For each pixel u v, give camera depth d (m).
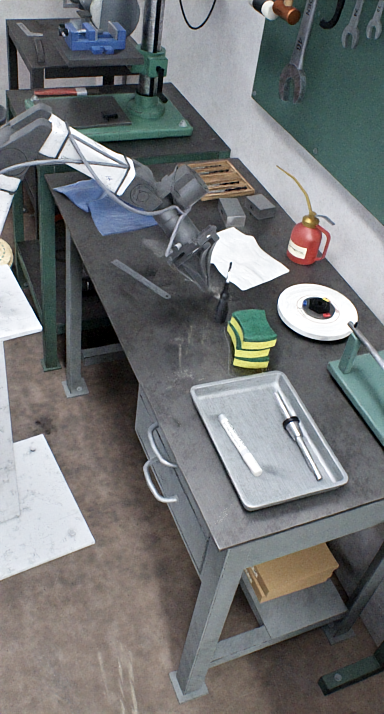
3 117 2.958
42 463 2.089
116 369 2.444
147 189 1.275
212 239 1.339
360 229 1.552
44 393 2.318
